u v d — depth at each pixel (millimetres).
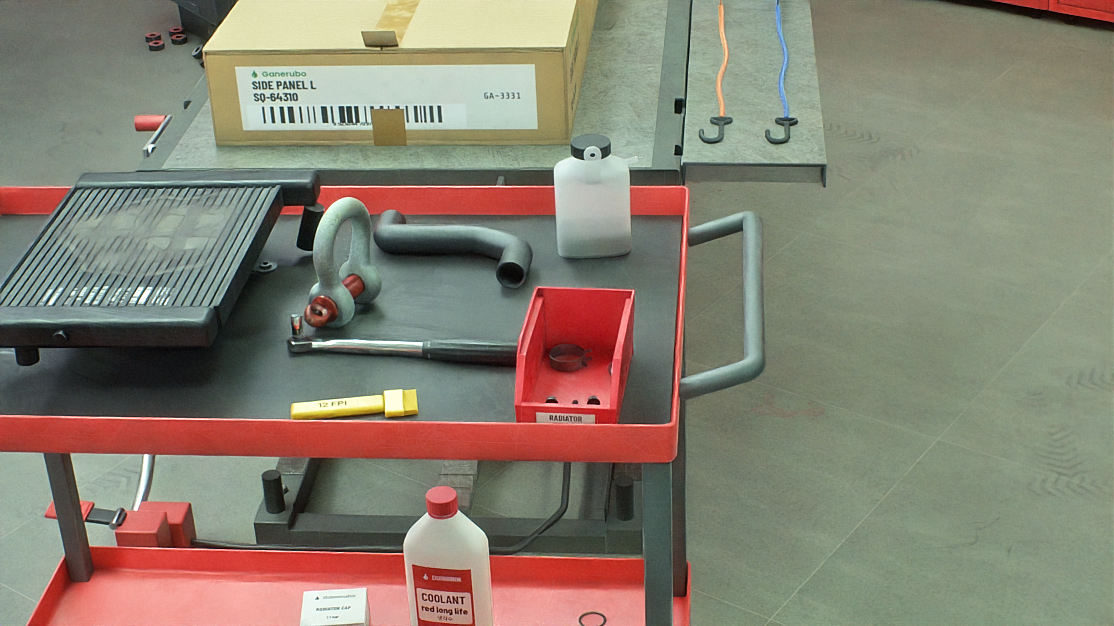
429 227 2097
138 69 4967
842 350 3462
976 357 3417
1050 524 2939
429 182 2523
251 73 2553
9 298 1872
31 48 5159
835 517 2983
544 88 2524
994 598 2777
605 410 1741
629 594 2441
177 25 5275
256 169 2539
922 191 4070
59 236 1998
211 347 1942
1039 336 3477
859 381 3359
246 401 1841
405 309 2000
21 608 2856
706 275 3756
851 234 3895
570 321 1884
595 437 1715
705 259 3820
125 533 2801
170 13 5373
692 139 2564
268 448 1756
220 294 1848
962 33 4947
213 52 2543
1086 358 3397
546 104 2535
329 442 1746
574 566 2460
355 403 1809
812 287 3690
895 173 4160
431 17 2619
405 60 2522
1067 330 3492
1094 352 3415
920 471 3090
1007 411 3246
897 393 3316
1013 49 4825
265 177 2094
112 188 2103
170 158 2583
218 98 2576
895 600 2784
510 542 2927
